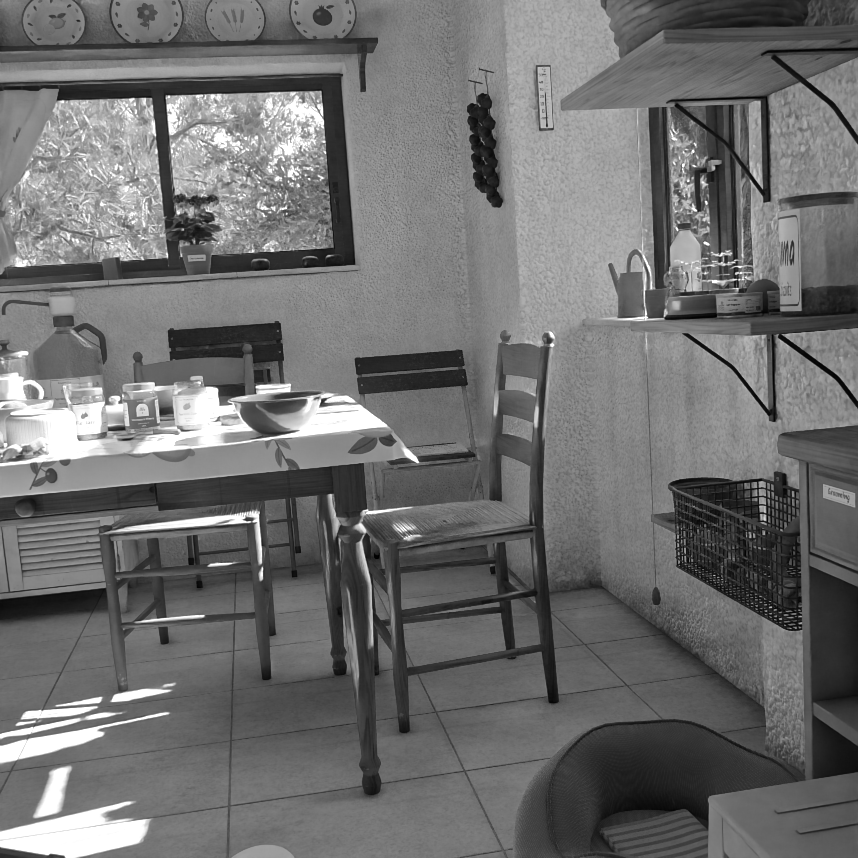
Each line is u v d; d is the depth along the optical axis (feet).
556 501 11.186
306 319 12.920
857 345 4.938
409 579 12.220
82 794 7.174
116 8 12.013
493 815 6.489
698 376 8.482
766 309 5.362
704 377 8.367
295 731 8.012
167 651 10.163
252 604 11.616
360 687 6.751
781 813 3.747
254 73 12.908
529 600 8.465
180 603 11.860
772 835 3.602
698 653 8.978
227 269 13.223
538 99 10.594
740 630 8.132
